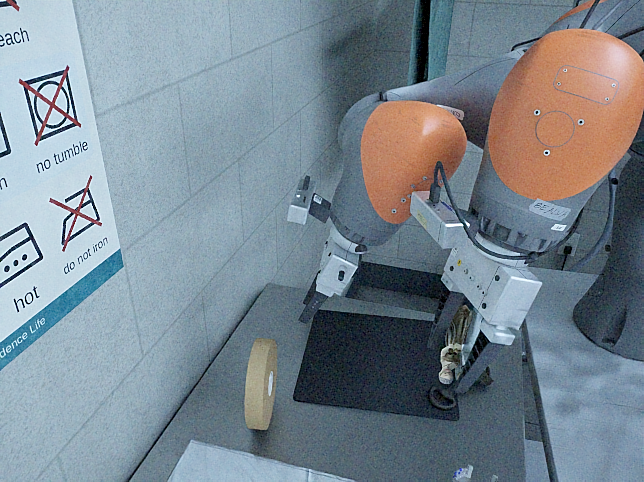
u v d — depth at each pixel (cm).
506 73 66.9
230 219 113.0
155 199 84.4
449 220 50.1
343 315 123.8
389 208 67.3
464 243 50.4
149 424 93.7
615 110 44.5
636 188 105.4
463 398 102.3
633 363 112.1
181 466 87.8
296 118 144.0
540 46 46.6
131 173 77.3
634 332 111.9
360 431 95.0
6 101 54.4
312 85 152.9
